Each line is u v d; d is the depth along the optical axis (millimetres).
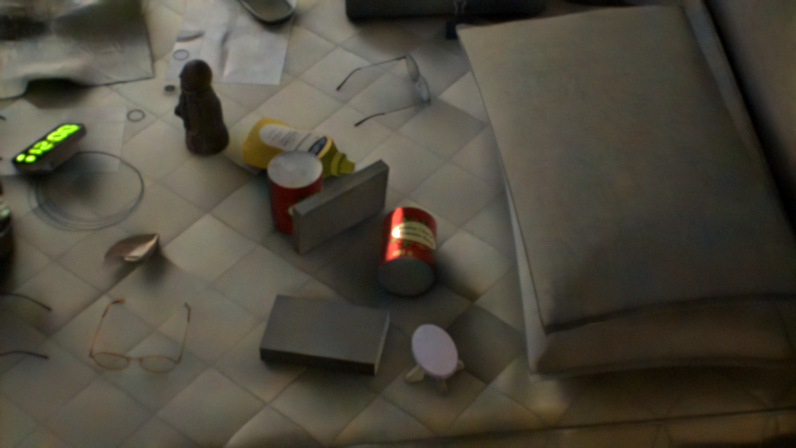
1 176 2670
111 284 2490
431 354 2308
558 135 2355
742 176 2308
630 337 2286
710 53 2889
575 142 2337
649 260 2199
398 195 2627
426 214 2482
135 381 2349
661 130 2348
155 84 2838
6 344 2403
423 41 2919
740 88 2936
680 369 2355
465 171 2667
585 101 2399
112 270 2511
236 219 2591
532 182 2307
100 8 2926
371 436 2280
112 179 2662
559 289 2184
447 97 2805
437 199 2620
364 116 2770
